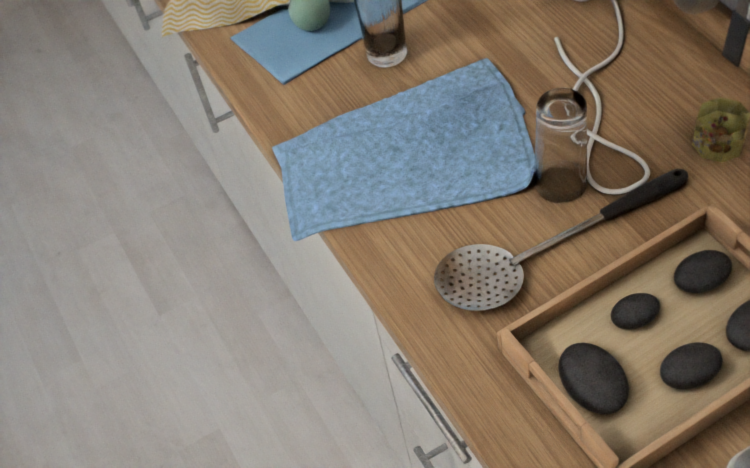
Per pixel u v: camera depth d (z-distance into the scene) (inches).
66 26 117.86
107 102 109.72
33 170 104.77
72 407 87.71
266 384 87.27
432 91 55.09
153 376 88.80
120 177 103.07
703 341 44.54
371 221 50.53
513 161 51.85
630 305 44.99
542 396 43.46
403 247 49.48
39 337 92.37
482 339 46.01
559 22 57.85
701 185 50.02
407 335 46.50
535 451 42.57
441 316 46.94
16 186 103.67
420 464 69.74
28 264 97.50
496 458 42.55
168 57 85.02
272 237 81.51
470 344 45.91
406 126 52.70
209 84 71.71
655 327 45.17
